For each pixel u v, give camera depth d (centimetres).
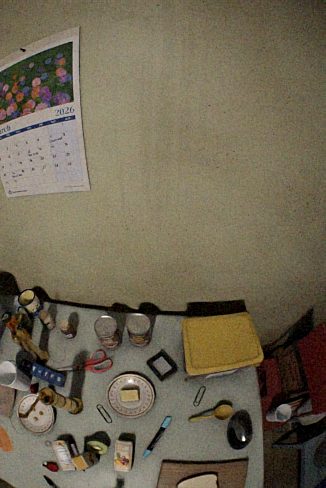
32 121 33.2
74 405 38.5
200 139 36.7
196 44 22.8
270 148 35.6
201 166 40.6
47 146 37.7
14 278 72.8
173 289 67.7
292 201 43.2
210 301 71.5
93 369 51.7
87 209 49.2
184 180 43.0
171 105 32.4
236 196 44.4
